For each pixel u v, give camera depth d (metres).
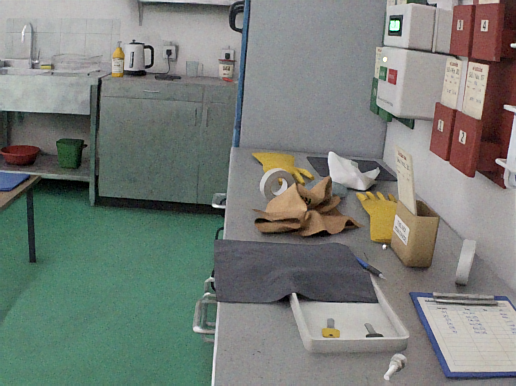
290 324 0.716
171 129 3.618
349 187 1.384
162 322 2.372
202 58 4.084
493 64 0.980
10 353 1.974
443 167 1.246
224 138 3.641
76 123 4.181
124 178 3.693
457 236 1.099
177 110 3.588
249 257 0.904
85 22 3.985
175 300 2.582
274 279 0.825
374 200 1.241
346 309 0.759
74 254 2.962
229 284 0.815
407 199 0.936
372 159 1.750
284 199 1.103
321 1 1.654
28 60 3.983
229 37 4.049
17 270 2.682
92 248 3.069
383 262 0.943
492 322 0.732
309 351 0.655
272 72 1.707
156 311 2.461
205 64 4.096
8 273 2.635
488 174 0.987
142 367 2.024
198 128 3.621
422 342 0.687
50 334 2.157
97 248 3.076
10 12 3.941
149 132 3.619
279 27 1.672
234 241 0.981
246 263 0.886
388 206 1.200
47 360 1.975
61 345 2.092
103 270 2.811
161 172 3.689
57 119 4.168
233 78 4.093
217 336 0.673
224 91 3.563
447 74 1.079
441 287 0.855
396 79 1.207
